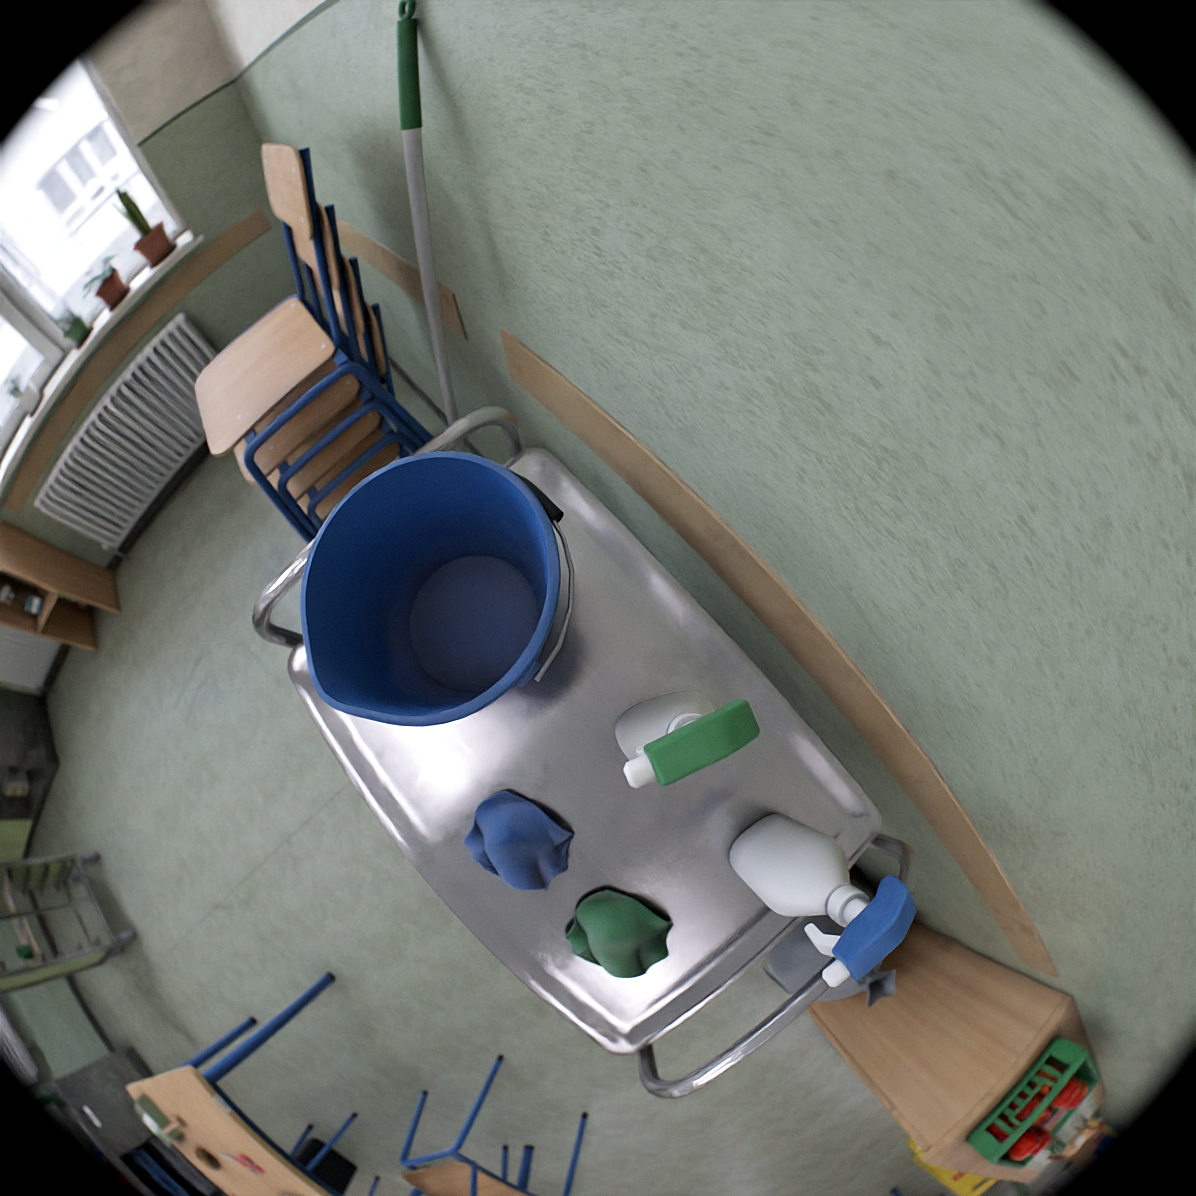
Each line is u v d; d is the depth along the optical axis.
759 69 0.104
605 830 0.462
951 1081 0.322
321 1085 0.812
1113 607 0.140
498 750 0.485
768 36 0.081
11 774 0.790
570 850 0.455
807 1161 0.680
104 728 1.175
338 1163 0.590
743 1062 0.919
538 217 0.337
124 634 1.300
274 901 1.058
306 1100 0.764
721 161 0.176
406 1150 0.521
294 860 1.108
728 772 0.478
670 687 0.505
